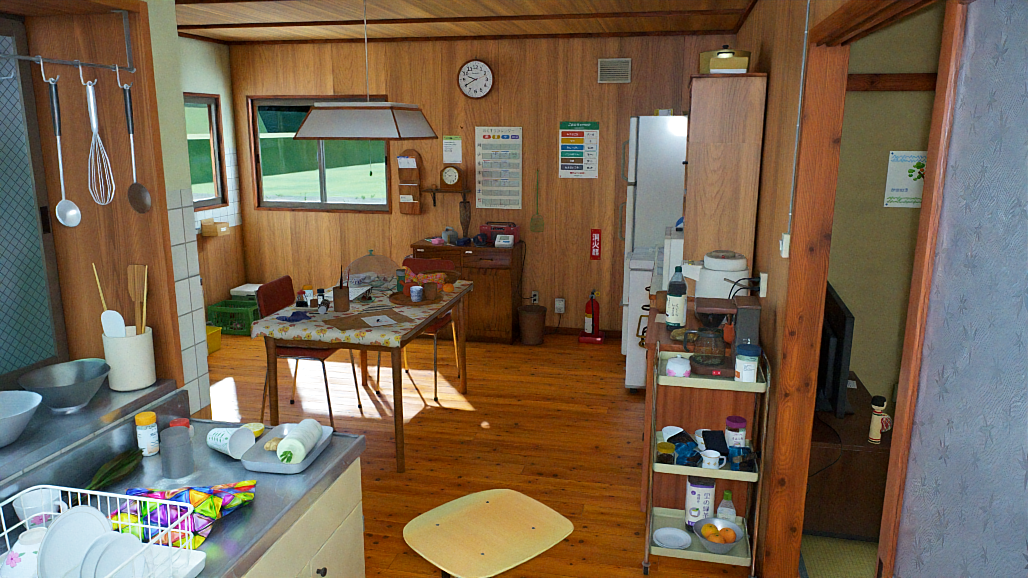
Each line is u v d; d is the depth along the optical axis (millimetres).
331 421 3902
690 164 3262
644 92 5318
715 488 2916
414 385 4670
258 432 1939
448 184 5660
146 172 1914
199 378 2142
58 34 1885
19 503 1517
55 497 1550
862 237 3618
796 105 2365
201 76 5627
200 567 1360
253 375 4845
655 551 2656
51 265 2020
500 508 2077
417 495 3274
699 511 2770
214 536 1489
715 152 3229
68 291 2049
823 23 1952
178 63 1982
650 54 5254
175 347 2018
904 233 3572
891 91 3455
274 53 5872
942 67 1110
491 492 2176
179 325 2042
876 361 3728
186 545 1333
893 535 1242
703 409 2858
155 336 2017
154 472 1763
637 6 4136
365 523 3041
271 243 6237
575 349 5444
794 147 2361
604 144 5458
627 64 5290
